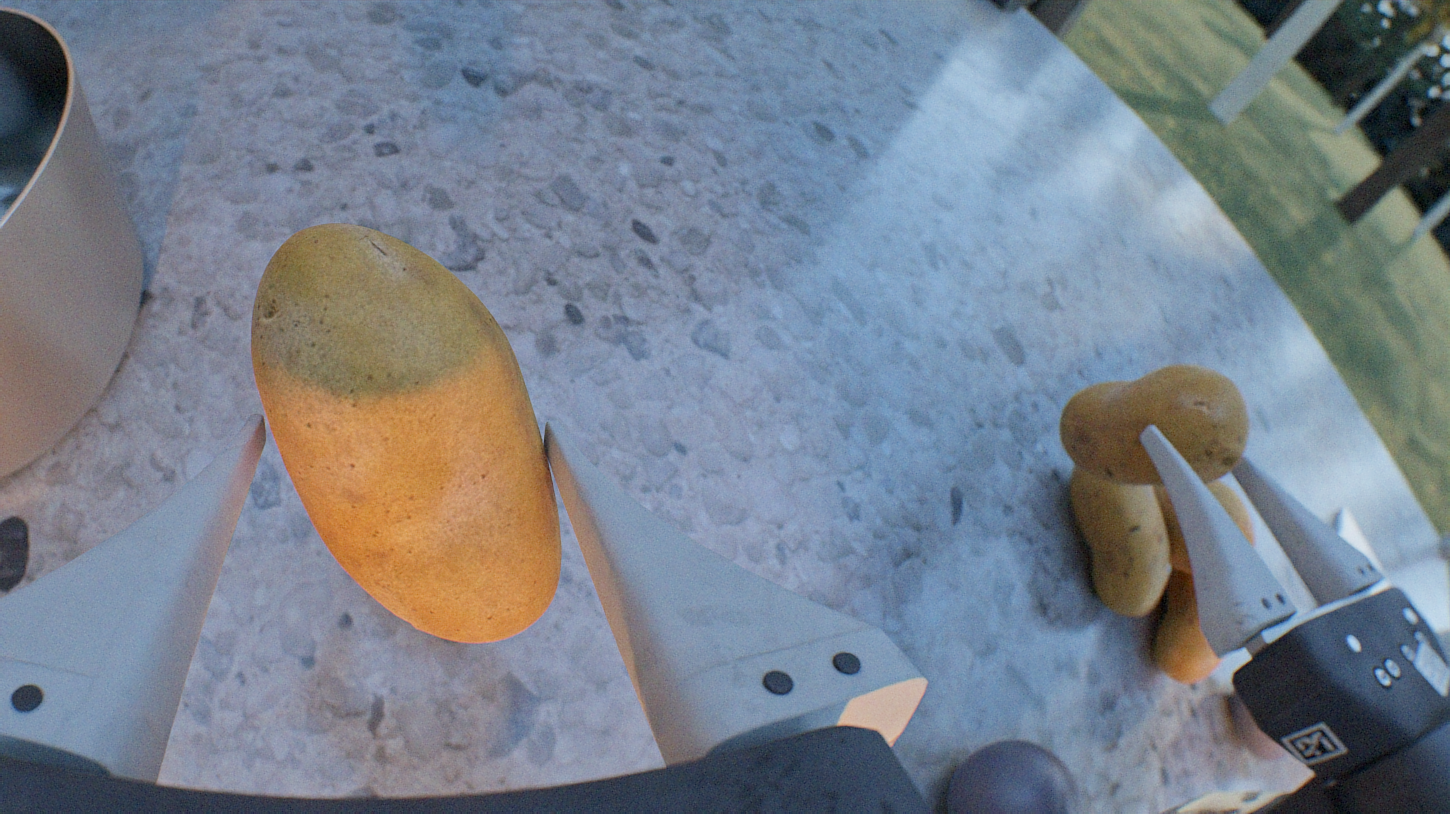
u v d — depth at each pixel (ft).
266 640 0.692
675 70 1.705
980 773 0.602
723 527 0.927
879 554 0.936
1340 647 0.286
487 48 1.586
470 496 0.443
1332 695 0.262
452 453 0.433
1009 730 0.743
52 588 0.234
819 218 1.444
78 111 0.689
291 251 0.436
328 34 1.499
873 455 1.060
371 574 0.433
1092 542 0.937
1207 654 0.713
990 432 1.144
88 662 0.198
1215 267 1.927
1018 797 0.540
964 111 2.023
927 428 1.121
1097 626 0.880
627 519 0.386
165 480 0.787
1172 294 1.680
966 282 1.426
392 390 0.410
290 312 0.414
